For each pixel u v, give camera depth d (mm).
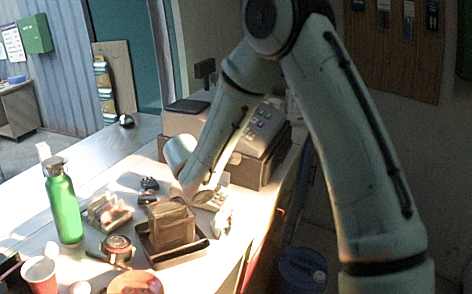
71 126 3958
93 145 1413
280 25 239
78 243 850
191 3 1129
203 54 1277
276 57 270
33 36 3353
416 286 117
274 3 236
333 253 1384
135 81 1621
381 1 694
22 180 1290
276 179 846
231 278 888
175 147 603
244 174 842
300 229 1653
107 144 1385
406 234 133
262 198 796
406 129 873
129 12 1401
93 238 872
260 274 1052
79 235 841
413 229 130
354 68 192
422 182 854
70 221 808
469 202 563
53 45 3424
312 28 212
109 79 1713
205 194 548
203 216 816
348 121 189
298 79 245
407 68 742
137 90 1643
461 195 612
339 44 190
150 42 1405
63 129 4136
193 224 668
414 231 129
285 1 222
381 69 885
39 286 649
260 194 814
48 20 3223
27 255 881
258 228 748
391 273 141
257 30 275
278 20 239
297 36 232
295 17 221
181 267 690
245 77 347
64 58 3396
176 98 1356
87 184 1132
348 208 196
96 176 1167
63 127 4113
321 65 209
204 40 1256
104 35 1618
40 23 3216
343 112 193
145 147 1269
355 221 186
